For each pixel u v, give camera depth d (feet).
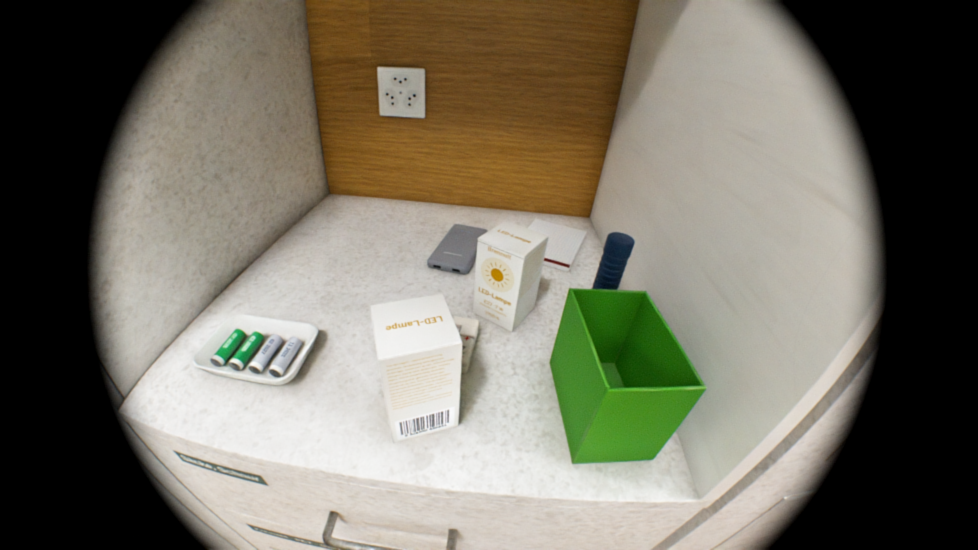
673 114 1.306
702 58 1.094
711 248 1.010
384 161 2.303
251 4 1.372
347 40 1.895
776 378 0.700
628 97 1.830
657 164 1.431
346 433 1.008
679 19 1.255
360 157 2.296
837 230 0.575
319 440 0.979
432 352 0.832
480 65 1.944
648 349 1.071
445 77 1.992
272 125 1.725
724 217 0.957
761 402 0.734
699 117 1.115
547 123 2.103
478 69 1.957
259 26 1.470
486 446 1.014
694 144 1.143
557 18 1.780
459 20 1.817
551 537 1.095
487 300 1.420
